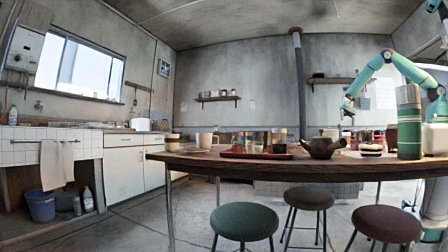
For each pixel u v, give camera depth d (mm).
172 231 622
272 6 1892
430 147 316
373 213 493
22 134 633
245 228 523
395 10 1365
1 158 499
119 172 1425
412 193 1283
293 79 2491
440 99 488
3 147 515
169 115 3116
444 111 468
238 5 1922
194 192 2025
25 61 800
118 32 1875
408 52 1566
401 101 351
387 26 1728
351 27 2021
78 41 1389
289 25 2279
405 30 1514
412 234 305
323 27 2186
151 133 1870
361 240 816
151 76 2608
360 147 473
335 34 2253
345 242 843
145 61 2446
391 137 480
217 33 2632
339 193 1597
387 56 691
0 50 639
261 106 2651
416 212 579
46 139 790
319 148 471
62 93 1220
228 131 2821
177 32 2555
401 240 316
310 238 972
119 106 2019
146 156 601
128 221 1160
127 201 1539
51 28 1060
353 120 915
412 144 319
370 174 392
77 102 1443
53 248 606
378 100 2004
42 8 885
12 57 690
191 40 2846
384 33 1913
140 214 1315
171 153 634
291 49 2510
